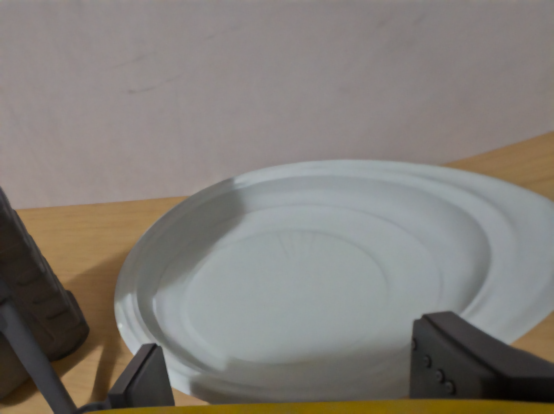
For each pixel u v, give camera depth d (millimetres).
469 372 84
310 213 287
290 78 271
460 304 196
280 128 295
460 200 221
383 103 269
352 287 239
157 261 291
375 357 202
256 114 292
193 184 355
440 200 229
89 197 407
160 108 312
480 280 193
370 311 225
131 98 313
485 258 199
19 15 301
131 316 240
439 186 231
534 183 250
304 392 175
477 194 218
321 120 283
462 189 223
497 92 263
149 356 132
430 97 265
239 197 302
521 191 209
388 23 248
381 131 279
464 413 54
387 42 252
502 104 266
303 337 227
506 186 214
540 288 175
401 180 246
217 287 274
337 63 260
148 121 323
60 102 336
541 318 172
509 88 262
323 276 251
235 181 299
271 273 267
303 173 282
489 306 177
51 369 201
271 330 237
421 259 231
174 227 296
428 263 226
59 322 233
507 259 190
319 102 276
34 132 368
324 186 280
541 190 246
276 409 64
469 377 84
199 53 276
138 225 356
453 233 223
